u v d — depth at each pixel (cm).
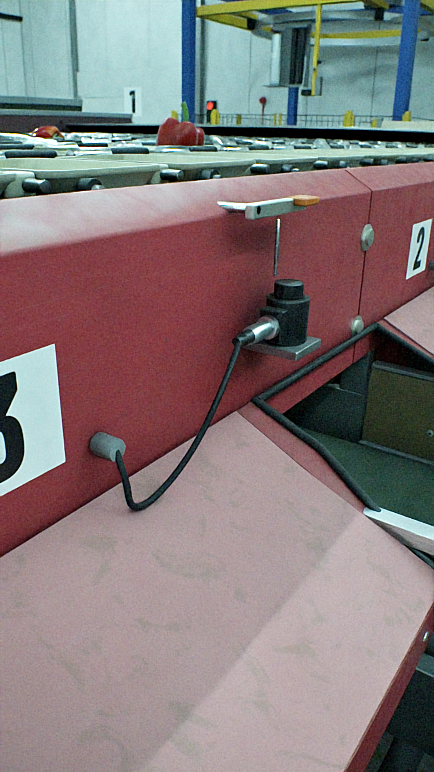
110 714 31.1
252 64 939.9
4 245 31.5
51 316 34.7
